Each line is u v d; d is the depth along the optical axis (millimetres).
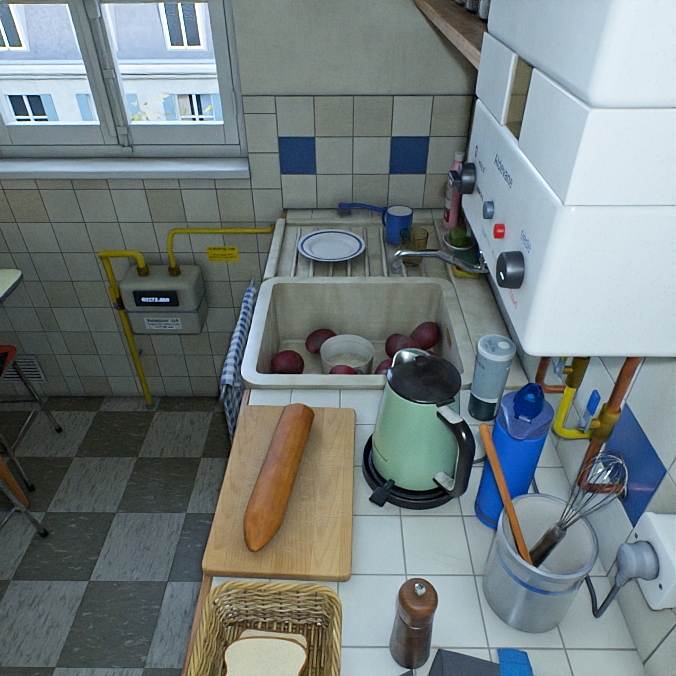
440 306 1401
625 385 607
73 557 1753
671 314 464
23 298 2046
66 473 2025
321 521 832
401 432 811
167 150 1800
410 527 845
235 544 801
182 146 1791
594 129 370
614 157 382
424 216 1758
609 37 341
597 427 653
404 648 654
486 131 626
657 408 652
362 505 878
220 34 1587
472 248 1555
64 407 2306
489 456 676
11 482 1814
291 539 808
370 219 1715
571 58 392
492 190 600
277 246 1573
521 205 502
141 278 1843
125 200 1797
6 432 2193
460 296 1353
